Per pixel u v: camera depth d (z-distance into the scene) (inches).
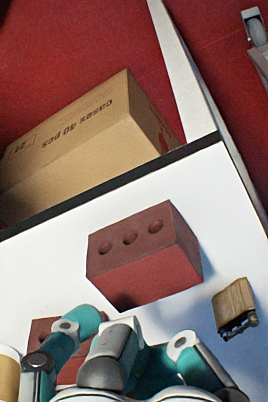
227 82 47.93
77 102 48.45
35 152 45.13
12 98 49.49
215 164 13.10
